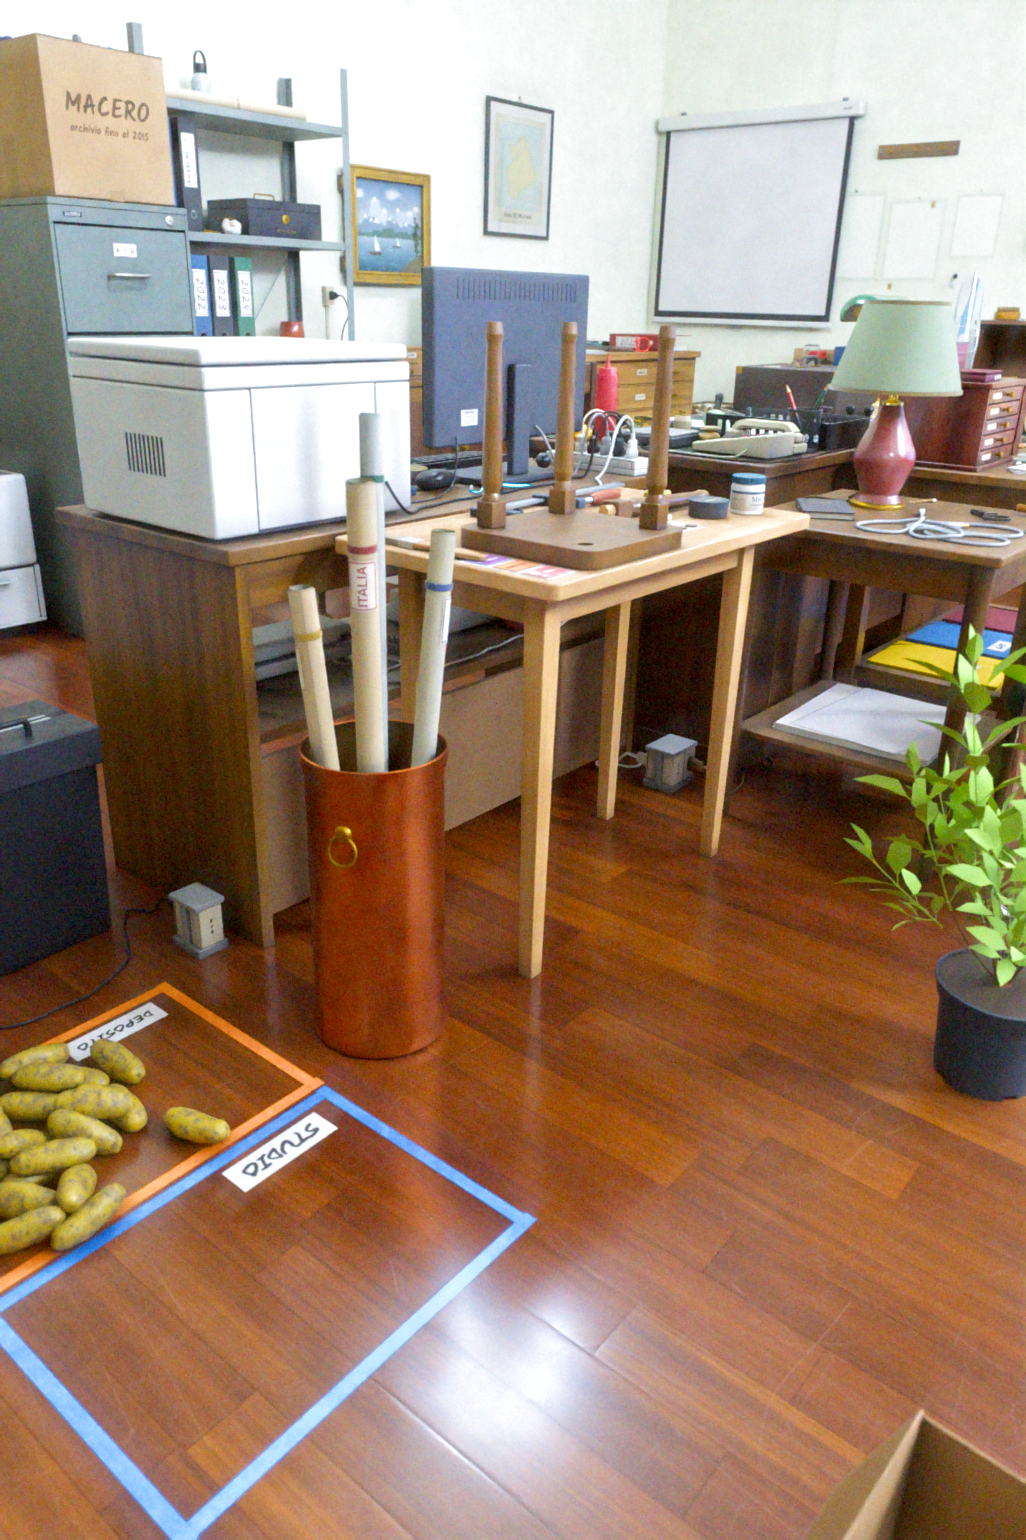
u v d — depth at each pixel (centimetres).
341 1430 113.9
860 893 221.3
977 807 148.0
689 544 179.8
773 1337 125.5
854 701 258.5
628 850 236.3
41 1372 119.2
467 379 218.8
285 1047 171.7
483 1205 142.7
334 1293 129.6
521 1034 176.1
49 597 377.7
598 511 206.1
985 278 533.9
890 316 221.7
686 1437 114.1
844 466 279.1
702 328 634.5
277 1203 142.2
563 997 185.8
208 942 193.9
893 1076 168.7
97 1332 124.0
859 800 263.2
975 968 167.7
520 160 537.2
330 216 462.8
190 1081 163.7
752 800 261.7
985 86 510.9
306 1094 161.7
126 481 181.1
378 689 147.1
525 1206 142.7
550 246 572.4
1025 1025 156.1
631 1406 117.2
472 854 232.8
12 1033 173.3
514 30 513.7
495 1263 134.2
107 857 227.7
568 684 249.7
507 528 172.9
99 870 195.9
